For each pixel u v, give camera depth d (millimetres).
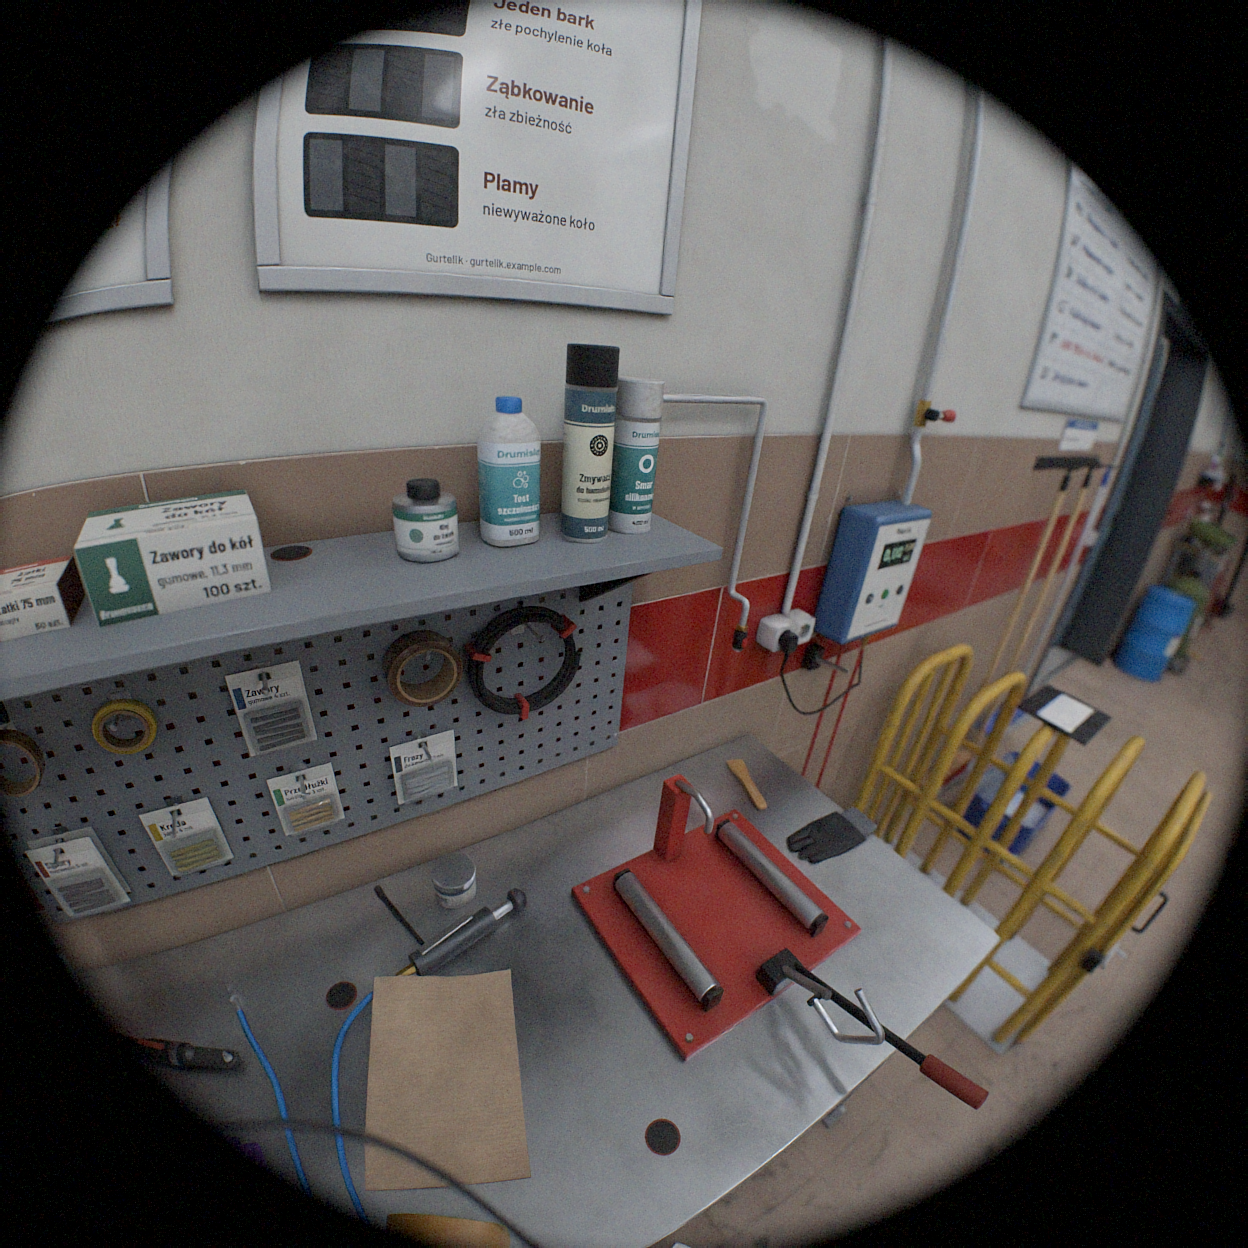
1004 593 2057
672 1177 623
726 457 998
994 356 1342
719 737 1390
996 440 1519
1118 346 1773
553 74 580
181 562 491
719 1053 772
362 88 492
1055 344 1488
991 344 1312
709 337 873
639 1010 825
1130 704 3405
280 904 896
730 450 996
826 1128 1353
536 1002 824
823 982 804
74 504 524
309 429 634
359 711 811
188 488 586
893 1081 1464
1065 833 1314
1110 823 2428
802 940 926
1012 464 1640
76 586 496
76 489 520
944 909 1010
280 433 619
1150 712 3330
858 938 953
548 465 819
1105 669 3819
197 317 522
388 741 860
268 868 854
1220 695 3587
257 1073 672
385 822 925
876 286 1016
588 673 1028
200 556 500
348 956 854
